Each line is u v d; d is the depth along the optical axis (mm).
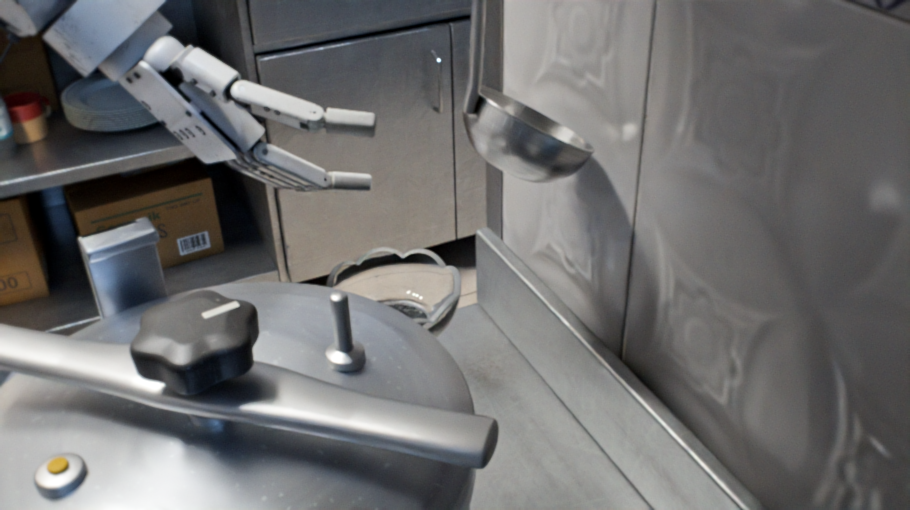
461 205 2184
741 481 546
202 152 617
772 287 476
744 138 466
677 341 572
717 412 551
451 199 2163
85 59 545
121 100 1942
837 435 459
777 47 429
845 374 442
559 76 624
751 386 514
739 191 481
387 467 398
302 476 389
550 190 679
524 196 723
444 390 444
